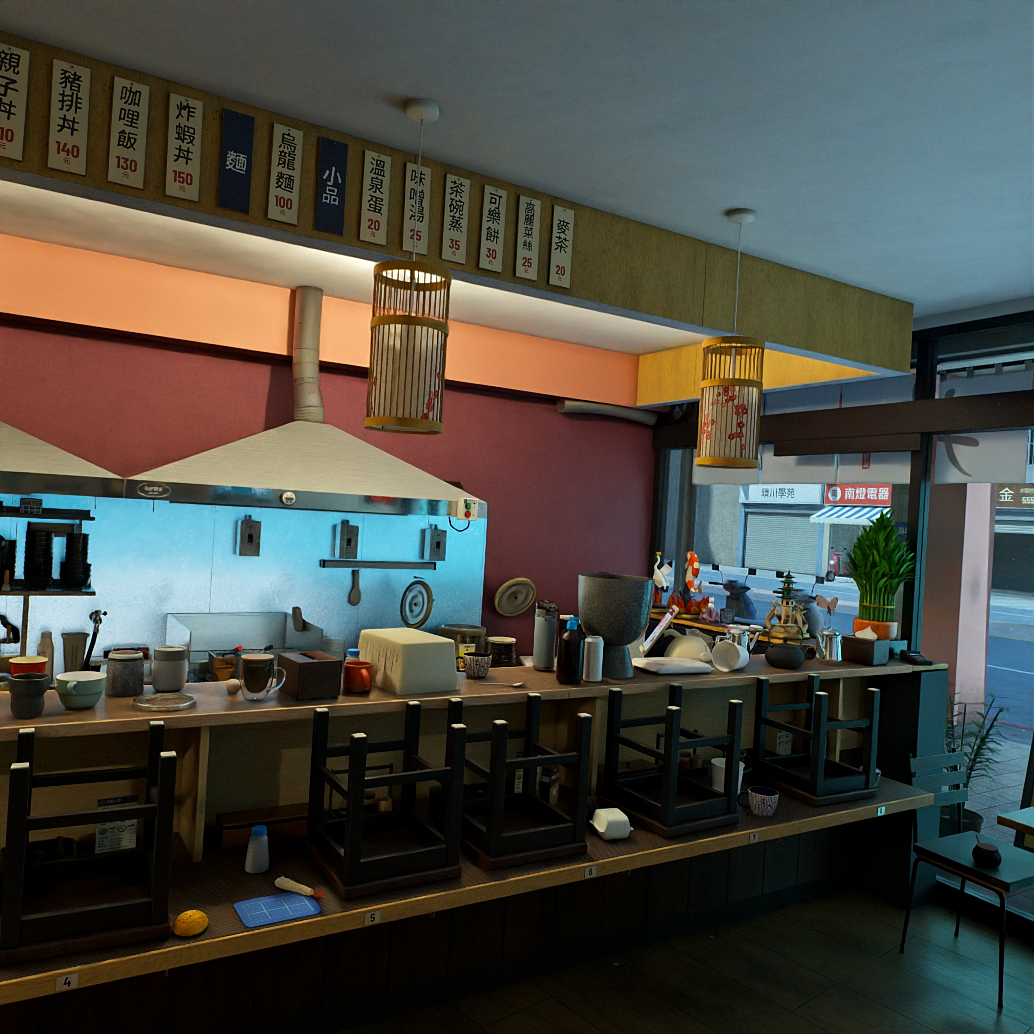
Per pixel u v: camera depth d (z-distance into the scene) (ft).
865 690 13.166
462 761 7.248
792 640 14.487
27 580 12.258
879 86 6.648
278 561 14.576
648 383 17.551
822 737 9.711
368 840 7.662
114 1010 7.642
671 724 8.456
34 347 12.588
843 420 14.500
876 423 13.940
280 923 6.277
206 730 7.261
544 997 9.626
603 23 6.024
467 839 7.822
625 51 6.365
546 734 10.016
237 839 7.606
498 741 7.438
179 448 13.689
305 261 12.360
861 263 10.977
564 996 9.670
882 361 12.355
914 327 13.523
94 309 12.499
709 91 6.876
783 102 6.983
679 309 10.291
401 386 7.117
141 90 7.082
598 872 7.749
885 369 12.423
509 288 9.209
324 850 7.250
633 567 18.681
